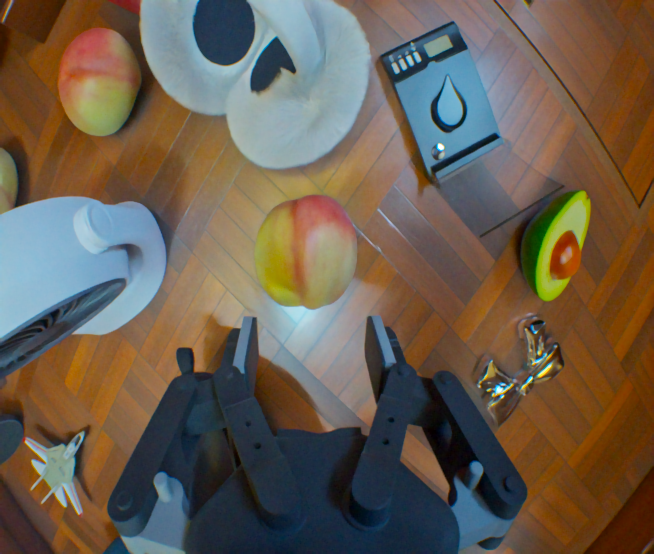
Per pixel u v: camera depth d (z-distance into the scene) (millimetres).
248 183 303
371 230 302
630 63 256
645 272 287
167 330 328
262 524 82
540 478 328
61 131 306
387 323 313
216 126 297
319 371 323
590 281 293
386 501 81
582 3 253
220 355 328
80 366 344
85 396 349
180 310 324
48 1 263
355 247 253
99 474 366
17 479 387
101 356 339
